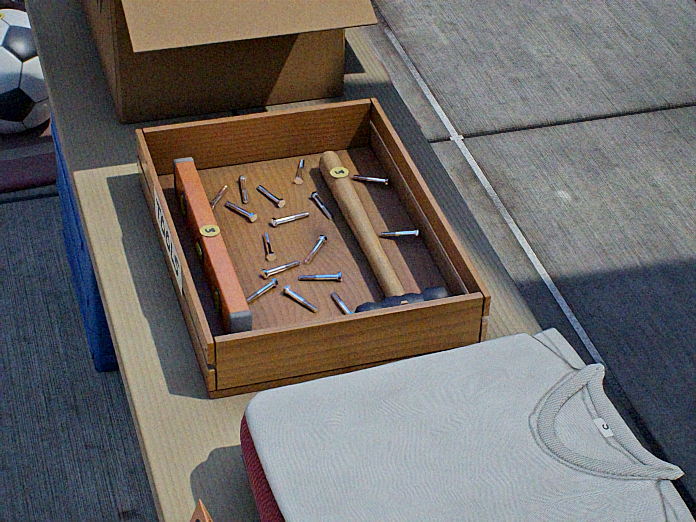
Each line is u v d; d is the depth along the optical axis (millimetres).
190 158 1740
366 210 1754
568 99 2807
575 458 1319
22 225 2445
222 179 1796
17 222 2451
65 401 2118
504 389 1385
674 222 2503
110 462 2025
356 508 1262
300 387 1368
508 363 1410
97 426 2080
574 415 1367
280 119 1799
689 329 2283
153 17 1719
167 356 1557
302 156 1840
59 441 2054
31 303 2288
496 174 2602
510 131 2722
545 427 1349
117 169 1827
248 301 1608
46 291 2312
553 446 1331
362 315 1499
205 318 1489
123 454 2038
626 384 2179
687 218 2513
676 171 2625
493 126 2725
